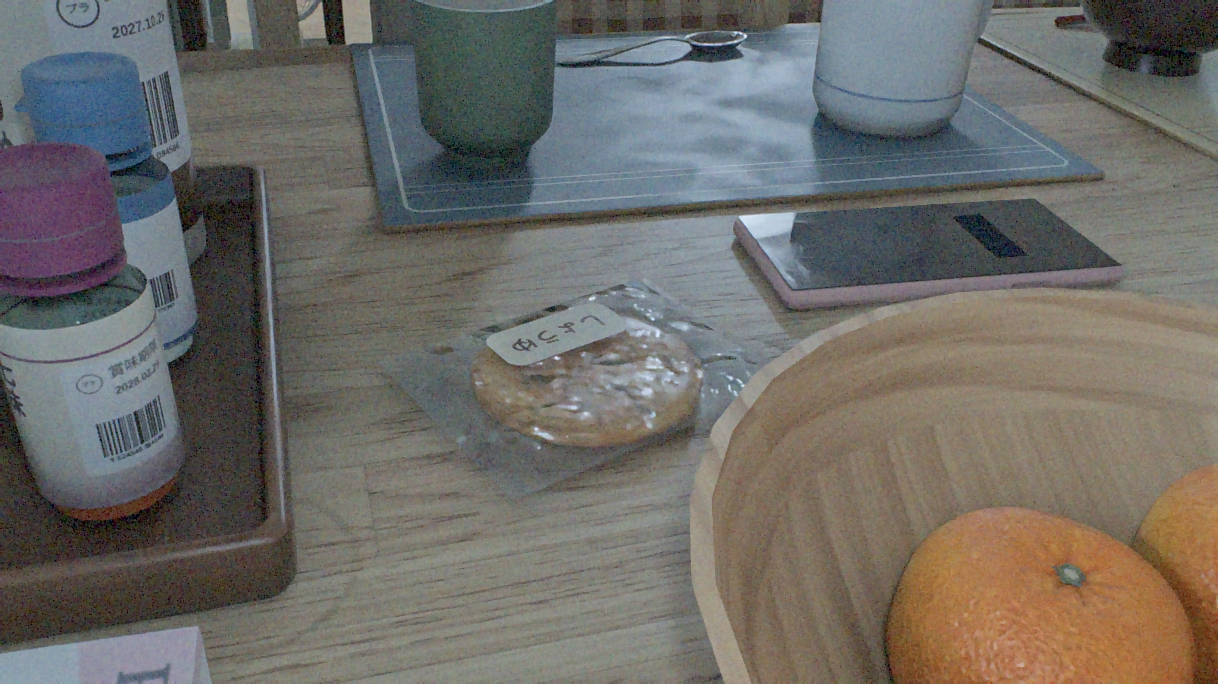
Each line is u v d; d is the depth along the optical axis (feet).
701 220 1.667
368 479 1.109
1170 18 2.206
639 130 1.947
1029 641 0.725
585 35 2.440
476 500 1.088
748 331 1.389
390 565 1.005
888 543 0.953
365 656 0.912
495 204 1.656
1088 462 1.045
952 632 0.753
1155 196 1.813
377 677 0.894
